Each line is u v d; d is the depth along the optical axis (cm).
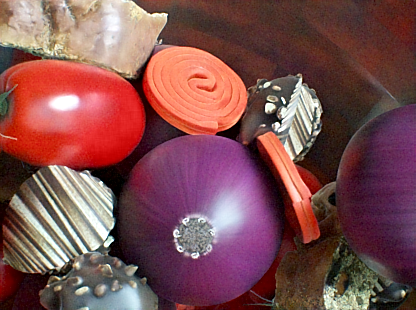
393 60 41.9
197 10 47.4
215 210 33.4
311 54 45.0
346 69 43.8
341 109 44.0
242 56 46.9
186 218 33.0
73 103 35.5
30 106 34.8
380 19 42.1
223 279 34.3
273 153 34.6
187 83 39.1
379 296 36.7
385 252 31.9
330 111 44.4
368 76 43.0
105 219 35.8
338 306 35.4
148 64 39.2
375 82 42.7
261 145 36.1
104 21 38.3
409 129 31.7
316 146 44.8
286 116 39.7
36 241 36.0
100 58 38.3
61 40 37.9
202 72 40.1
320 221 38.2
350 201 32.4
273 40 46.0
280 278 37.4
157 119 39.9
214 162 34.7
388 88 42.2
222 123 38.4
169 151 35.6
